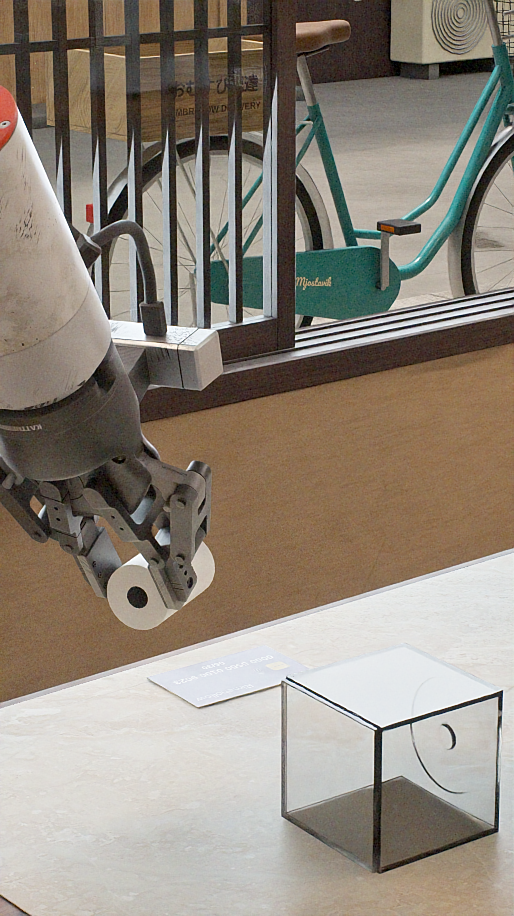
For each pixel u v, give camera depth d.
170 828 1.045
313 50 4.808
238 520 2.737
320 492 2.821
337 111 10.651
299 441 2.776
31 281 0.959
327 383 2.785
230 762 1.119
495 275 6.716
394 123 10.207
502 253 7.064
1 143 0.919
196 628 2.732
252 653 1.264
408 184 8.447
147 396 2.588
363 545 2.896
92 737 1.150
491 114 5.266
